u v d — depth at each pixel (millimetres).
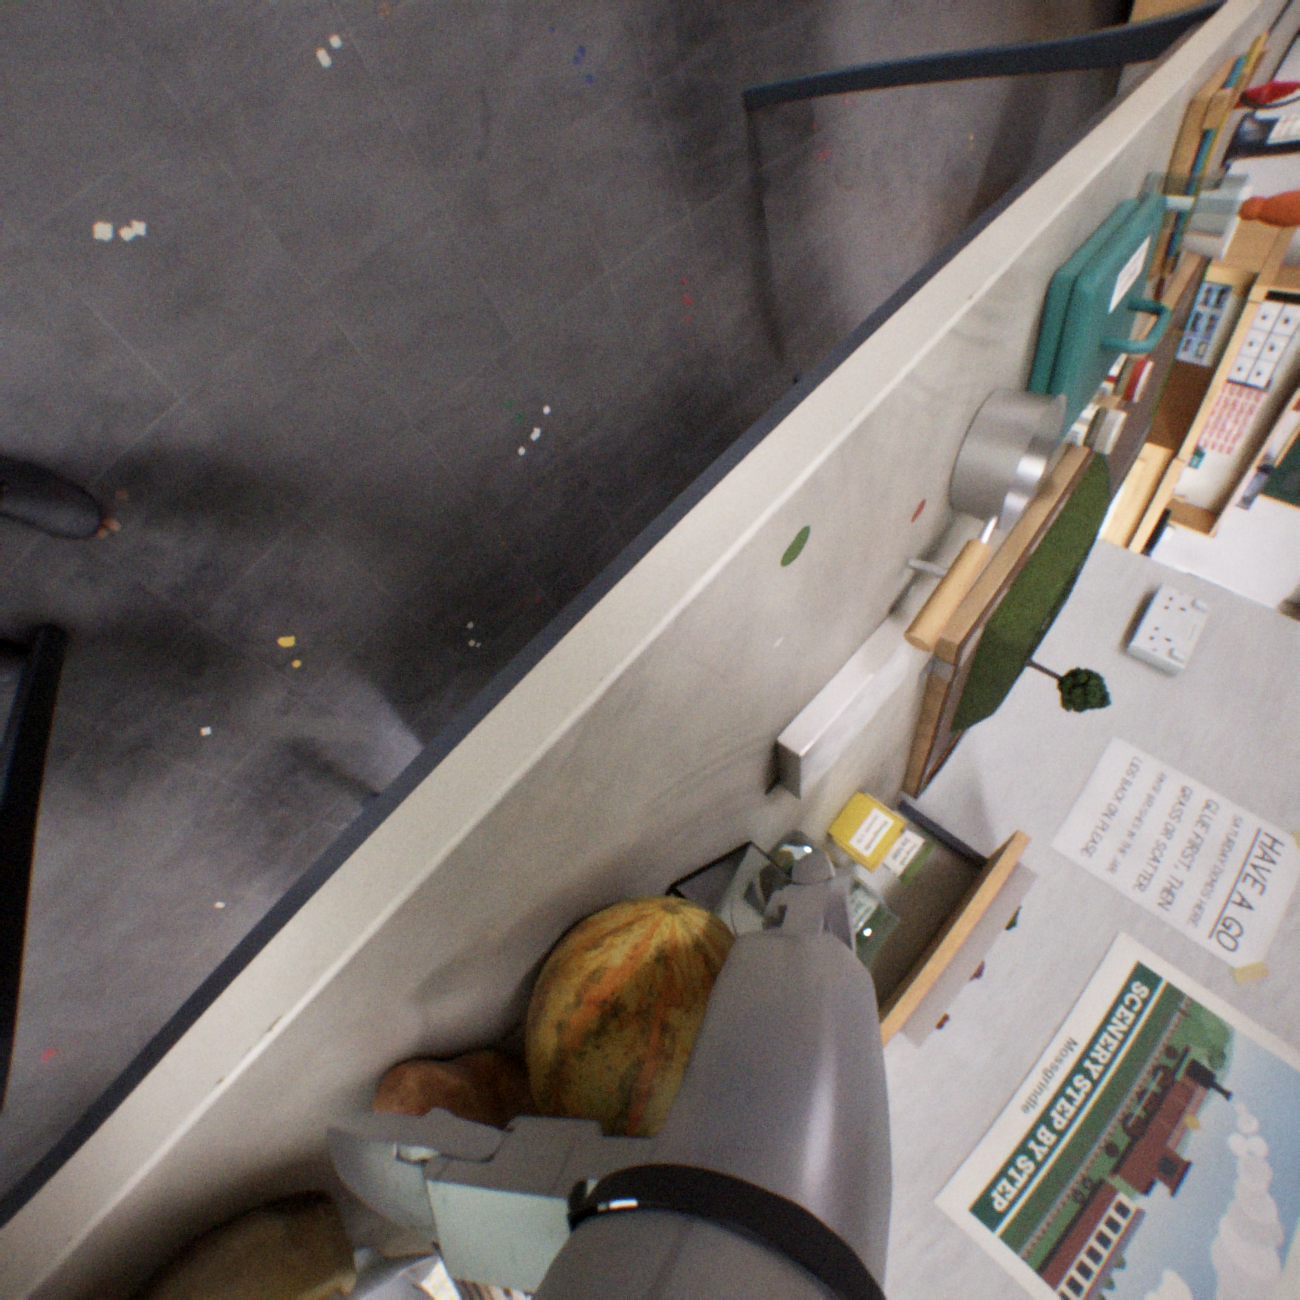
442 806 143
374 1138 106
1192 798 632
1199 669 713
